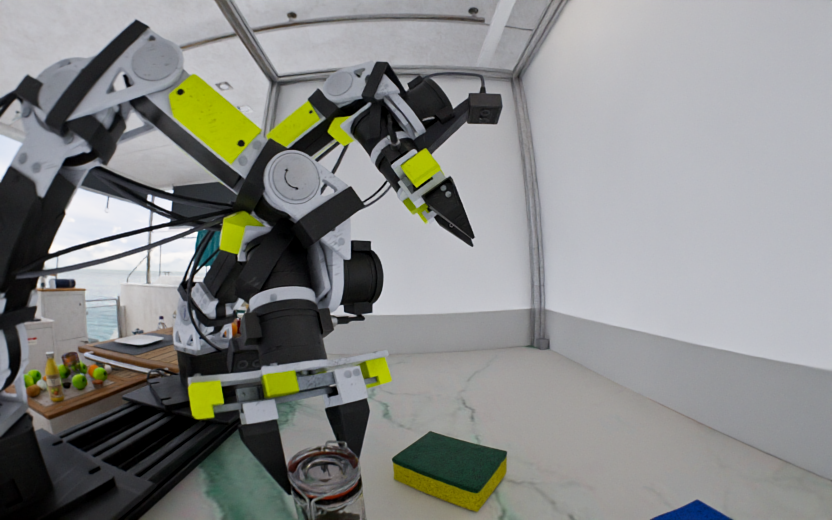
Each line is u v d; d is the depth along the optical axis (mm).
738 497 122
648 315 399
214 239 2957
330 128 362
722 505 124
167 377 381
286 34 1105
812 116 128
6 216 87
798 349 149
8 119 875
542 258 810
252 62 1254
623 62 410
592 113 532
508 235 843
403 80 880
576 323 626
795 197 163
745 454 168
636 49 370
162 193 218
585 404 403
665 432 269
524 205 854
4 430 66
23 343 107
